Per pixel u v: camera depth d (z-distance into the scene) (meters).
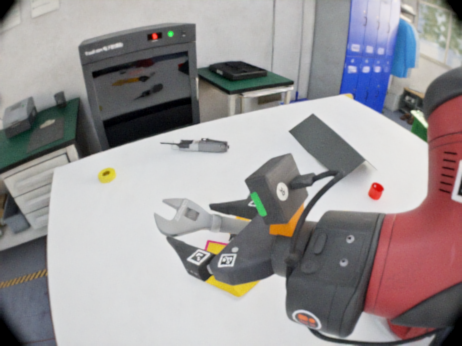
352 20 1.741
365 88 2.400
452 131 0.106
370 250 0.135
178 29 1.054
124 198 0.790
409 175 0.890
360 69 2.172
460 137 0.100
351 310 0.115
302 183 0.177
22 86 1.137
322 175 0.167
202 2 1.516
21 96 1.167
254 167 0.931
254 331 0.456
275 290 0.541
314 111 1.364
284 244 0.192
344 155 0.891
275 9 1.826
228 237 0.675
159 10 1.404
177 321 0.472
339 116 1.328
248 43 1.916
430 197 0.128
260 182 0.173
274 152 1.013
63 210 0.727
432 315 0.091
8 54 0.946
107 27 1.287
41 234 1.161
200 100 2.010
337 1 1.737
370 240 0.140
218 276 0.208
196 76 1.259
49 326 0.886
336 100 1.540
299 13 1.958
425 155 1.026
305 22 2.051
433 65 2.649
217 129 1.166
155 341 0.425
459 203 0.097
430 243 0.108
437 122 0.122
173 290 0.538
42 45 1.084
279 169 0.179
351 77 2.161
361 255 0.137
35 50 1.070
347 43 1.884
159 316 0.478
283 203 0.175
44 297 1.030
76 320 0.430
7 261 1.155
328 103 1.483
